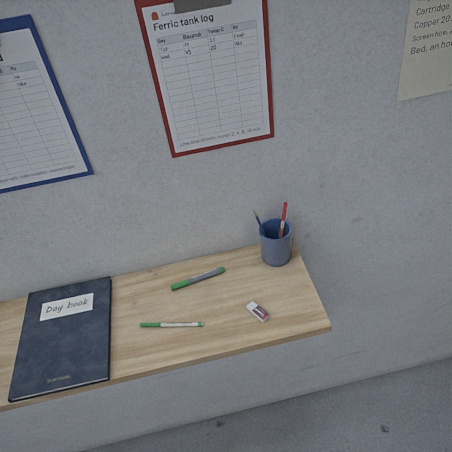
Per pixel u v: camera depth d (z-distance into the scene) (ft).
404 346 5.742
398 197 3.904
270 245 3.528
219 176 3.361
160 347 3.255
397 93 3.193
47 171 3.024
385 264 4.507
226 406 5.838
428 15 2.852
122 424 5.590
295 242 4.018
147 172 3.208
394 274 4.652
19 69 2.557
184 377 5.153
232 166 3.325
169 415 5.684
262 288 3.554
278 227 3.714
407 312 5.205
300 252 4.122
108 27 2.517
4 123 2.747
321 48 2.856
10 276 3.596
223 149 3.210
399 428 5.609
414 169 3.721
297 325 3.266
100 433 5.628
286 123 3.173
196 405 5.655
